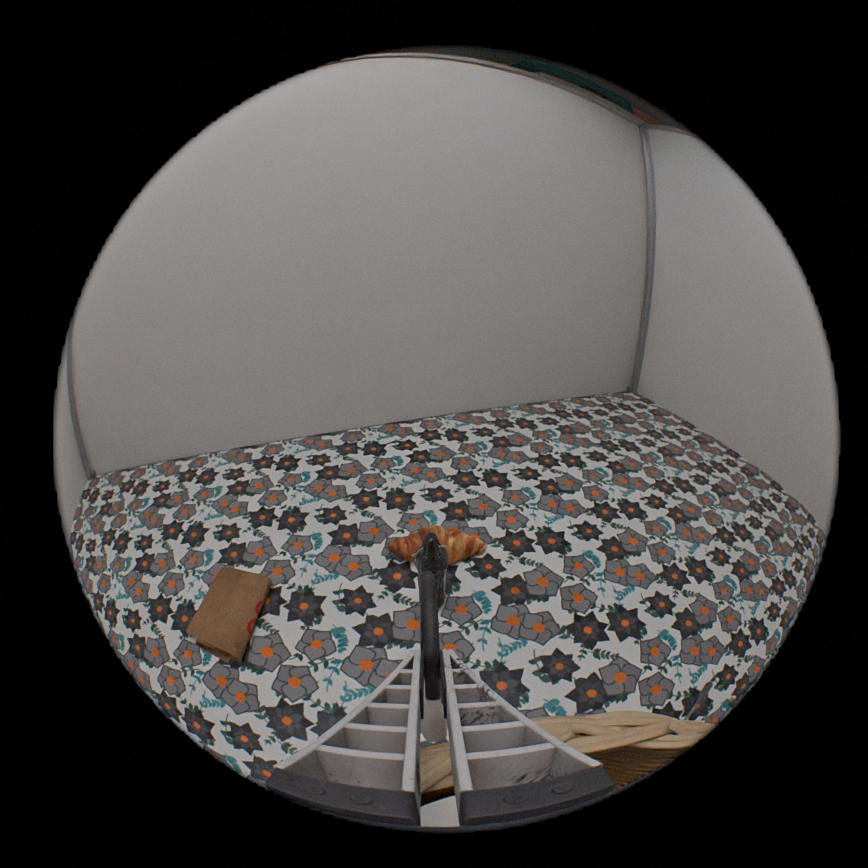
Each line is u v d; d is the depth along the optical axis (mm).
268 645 360
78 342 442
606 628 399
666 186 776
